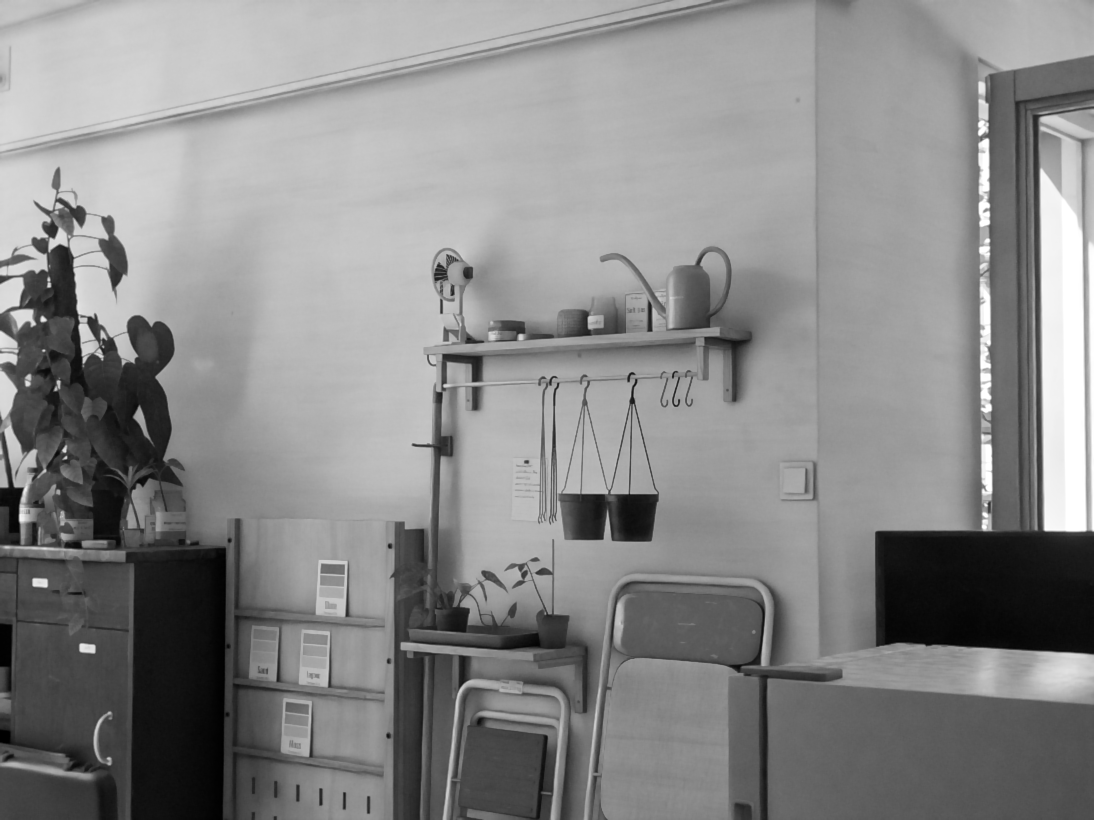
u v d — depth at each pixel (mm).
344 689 4149
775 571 3493
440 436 4063
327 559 4204
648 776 3549
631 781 3573
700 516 3615
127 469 4477
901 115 3784
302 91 4357
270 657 4312
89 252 4557
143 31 4714
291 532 4290
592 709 3777
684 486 3644
